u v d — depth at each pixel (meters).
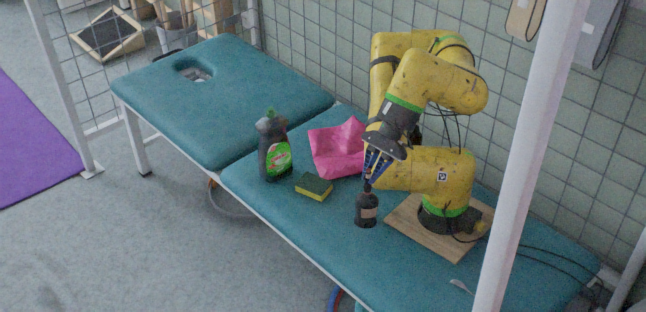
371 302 1.727
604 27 1.680
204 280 2.384
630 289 2.148
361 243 1.856
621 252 2.116
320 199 1.976
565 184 2.111
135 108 2.411
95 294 2.343
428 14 2.255
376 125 1.807
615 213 2.060
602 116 1.928
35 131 3.052
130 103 2.430
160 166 2.868
